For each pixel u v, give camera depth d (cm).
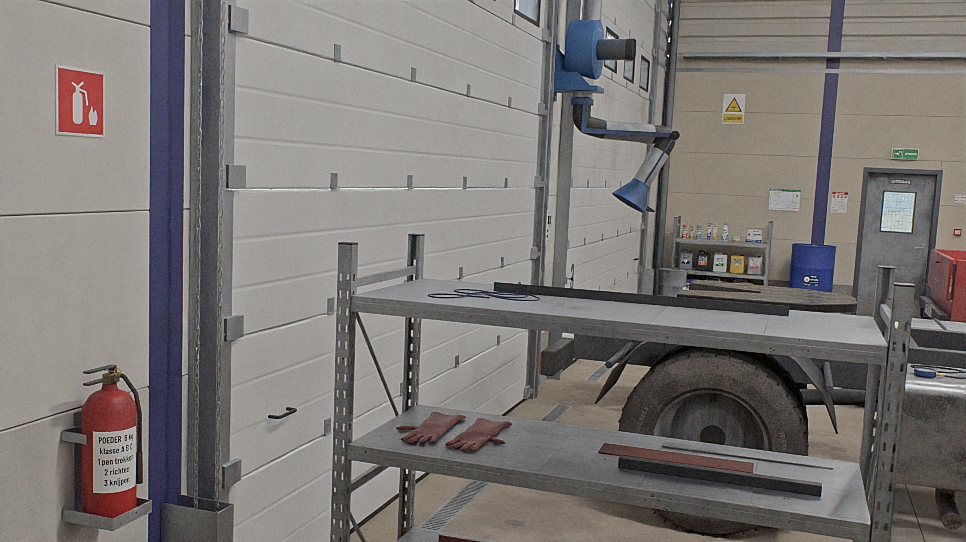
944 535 496.9
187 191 326.9
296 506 406.3
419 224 512.2
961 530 505.4
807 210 1326.6
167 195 316.5
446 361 569.7
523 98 678.6
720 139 1357.0
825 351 230.0
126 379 286.2
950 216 1266.8
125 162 295.9
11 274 256.5
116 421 276.8
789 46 1314.4
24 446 265.7
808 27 1303.9
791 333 238.4
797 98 1317.2
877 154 1289.7
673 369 477.3
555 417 703.6
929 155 1268.4
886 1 1271.5
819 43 1301.1
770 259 1349.5
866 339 234.2
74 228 277.4
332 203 415.5
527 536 469.9
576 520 494.8
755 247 1354.9
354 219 437.2
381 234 466.7
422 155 508.8
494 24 604.7
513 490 537.1
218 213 325.1
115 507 279.6
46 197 266.2
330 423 429.6
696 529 481.5
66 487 282.7
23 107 255.8
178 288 326.2
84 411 277.0
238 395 356.4
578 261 891.2
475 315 259.7
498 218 645.1
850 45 1288.3
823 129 1309.5
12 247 256.1
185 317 331.5
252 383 365.0
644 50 1143.6
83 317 283.8
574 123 765.4
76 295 280.3
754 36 1330.6
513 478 260.4
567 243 818.5
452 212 559.2
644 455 277.6
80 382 284.8
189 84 323.2
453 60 541.3
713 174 1364.9
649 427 483.6
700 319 255.6
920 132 1269.4
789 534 488.4
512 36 642.5
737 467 269.9
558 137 807.1
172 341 325.3
